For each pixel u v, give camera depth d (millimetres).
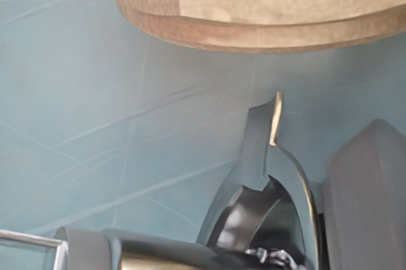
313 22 79
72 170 117
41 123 116
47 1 112
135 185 117
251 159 105
